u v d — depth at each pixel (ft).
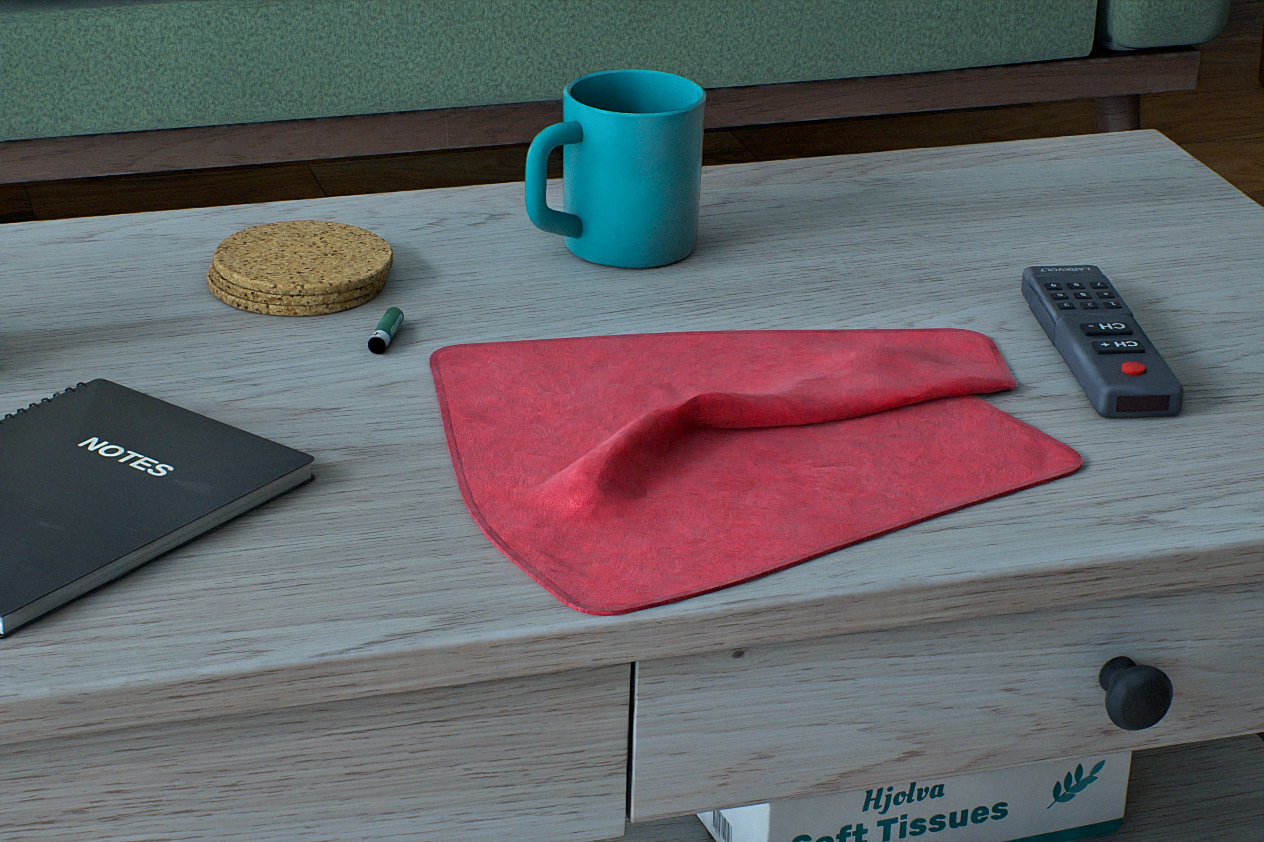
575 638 4.479
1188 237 5.954
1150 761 6.057
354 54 8.798
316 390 5.188
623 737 4.626
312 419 5.083
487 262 5.735
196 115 8.733
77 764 4.360
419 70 8.878
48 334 5.371
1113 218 6.037
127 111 8.664
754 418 5.041
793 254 5.816
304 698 4.382
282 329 5.420
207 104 8.727
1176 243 5.923
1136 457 5.039
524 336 5.423
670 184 5.663
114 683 4.283
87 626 4.421
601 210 5.678
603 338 5.405
